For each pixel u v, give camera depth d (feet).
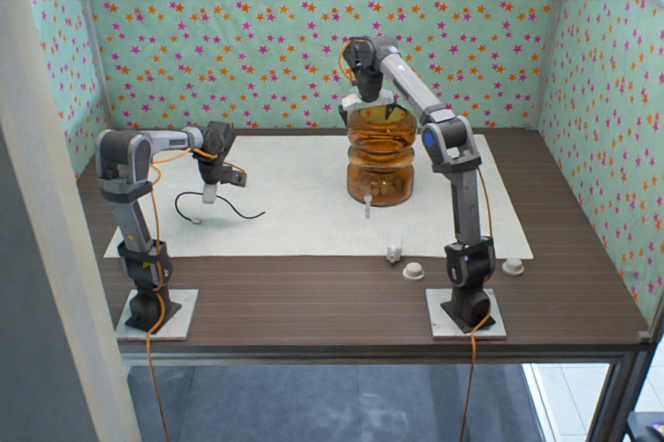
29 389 1.415
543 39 6.836
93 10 6.657
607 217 5.450
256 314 4.843
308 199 6.106
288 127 7.380
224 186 6.316
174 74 7.033
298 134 7.260
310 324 4.754
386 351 4.626
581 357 4.727
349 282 5.146
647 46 4.738
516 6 6.648
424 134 4.374
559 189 6.293
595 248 5.510
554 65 6.770
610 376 4.958
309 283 5.137
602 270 5.266
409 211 5.951
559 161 6.626
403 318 4.806
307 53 6.910
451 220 5.833
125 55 6.916
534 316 4.821
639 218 4.872
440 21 6.729
